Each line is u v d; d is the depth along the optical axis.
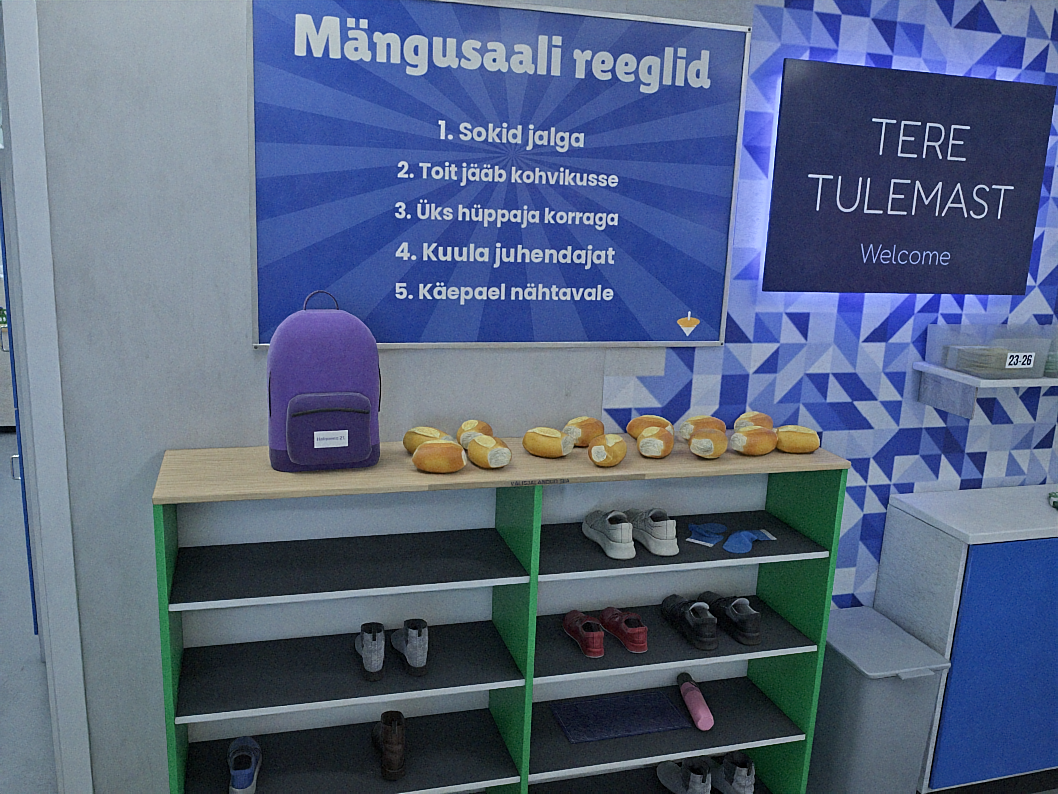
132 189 1.984
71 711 2.194
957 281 2.576
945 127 2.452
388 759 2.172
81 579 2.142
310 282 2.122
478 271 2.227
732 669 2.720
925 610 2.600
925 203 2.488
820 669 2.400
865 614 2.702
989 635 2.536
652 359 2.423
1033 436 2.853
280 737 2.335
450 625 2.414
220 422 2.150
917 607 2.631
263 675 2.128
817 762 2.614
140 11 1.911
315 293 2.014
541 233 2.250
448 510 2.351
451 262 2.204
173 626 1.994
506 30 2.116
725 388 2.504
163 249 2.030
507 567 2.146
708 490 2.555
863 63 2.399
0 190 2.951
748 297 2.461
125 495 2.127
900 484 2.748
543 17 2.133
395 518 2.316
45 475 2.056
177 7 1.928
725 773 2.526
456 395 2.297
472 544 2.275
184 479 1.922
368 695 2.065
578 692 2.587
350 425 1.980
